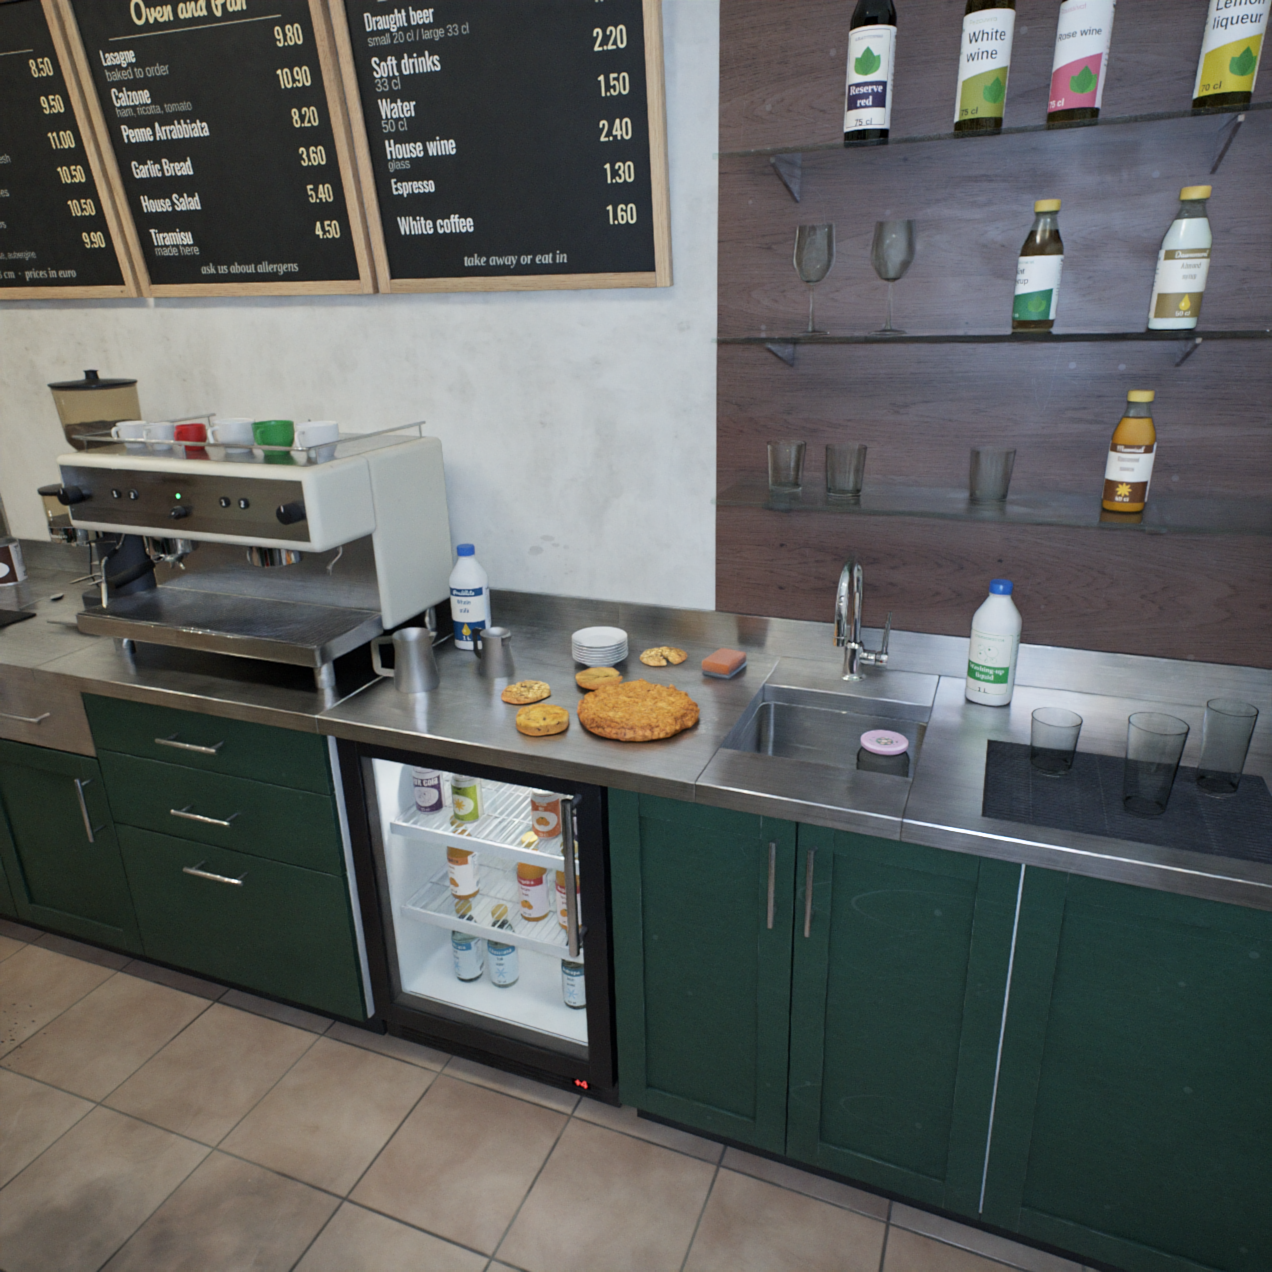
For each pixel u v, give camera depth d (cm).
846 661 197.8
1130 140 158.5
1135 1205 158.2
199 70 215.4
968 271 173.5
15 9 226.8
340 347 233.2
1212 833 141.0
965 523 188.1
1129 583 180.4
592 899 182.7
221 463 193.9
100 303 257.6
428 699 195.0
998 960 152.1
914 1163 172.9
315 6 198.2
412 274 216.8
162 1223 185.9
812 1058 172.9
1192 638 179.5
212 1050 226.9
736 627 214.3
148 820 225.1
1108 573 181.2
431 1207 186.8
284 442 200.0
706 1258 175.7
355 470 196.4
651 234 192.6
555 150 192.8
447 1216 184.9
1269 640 174.8
